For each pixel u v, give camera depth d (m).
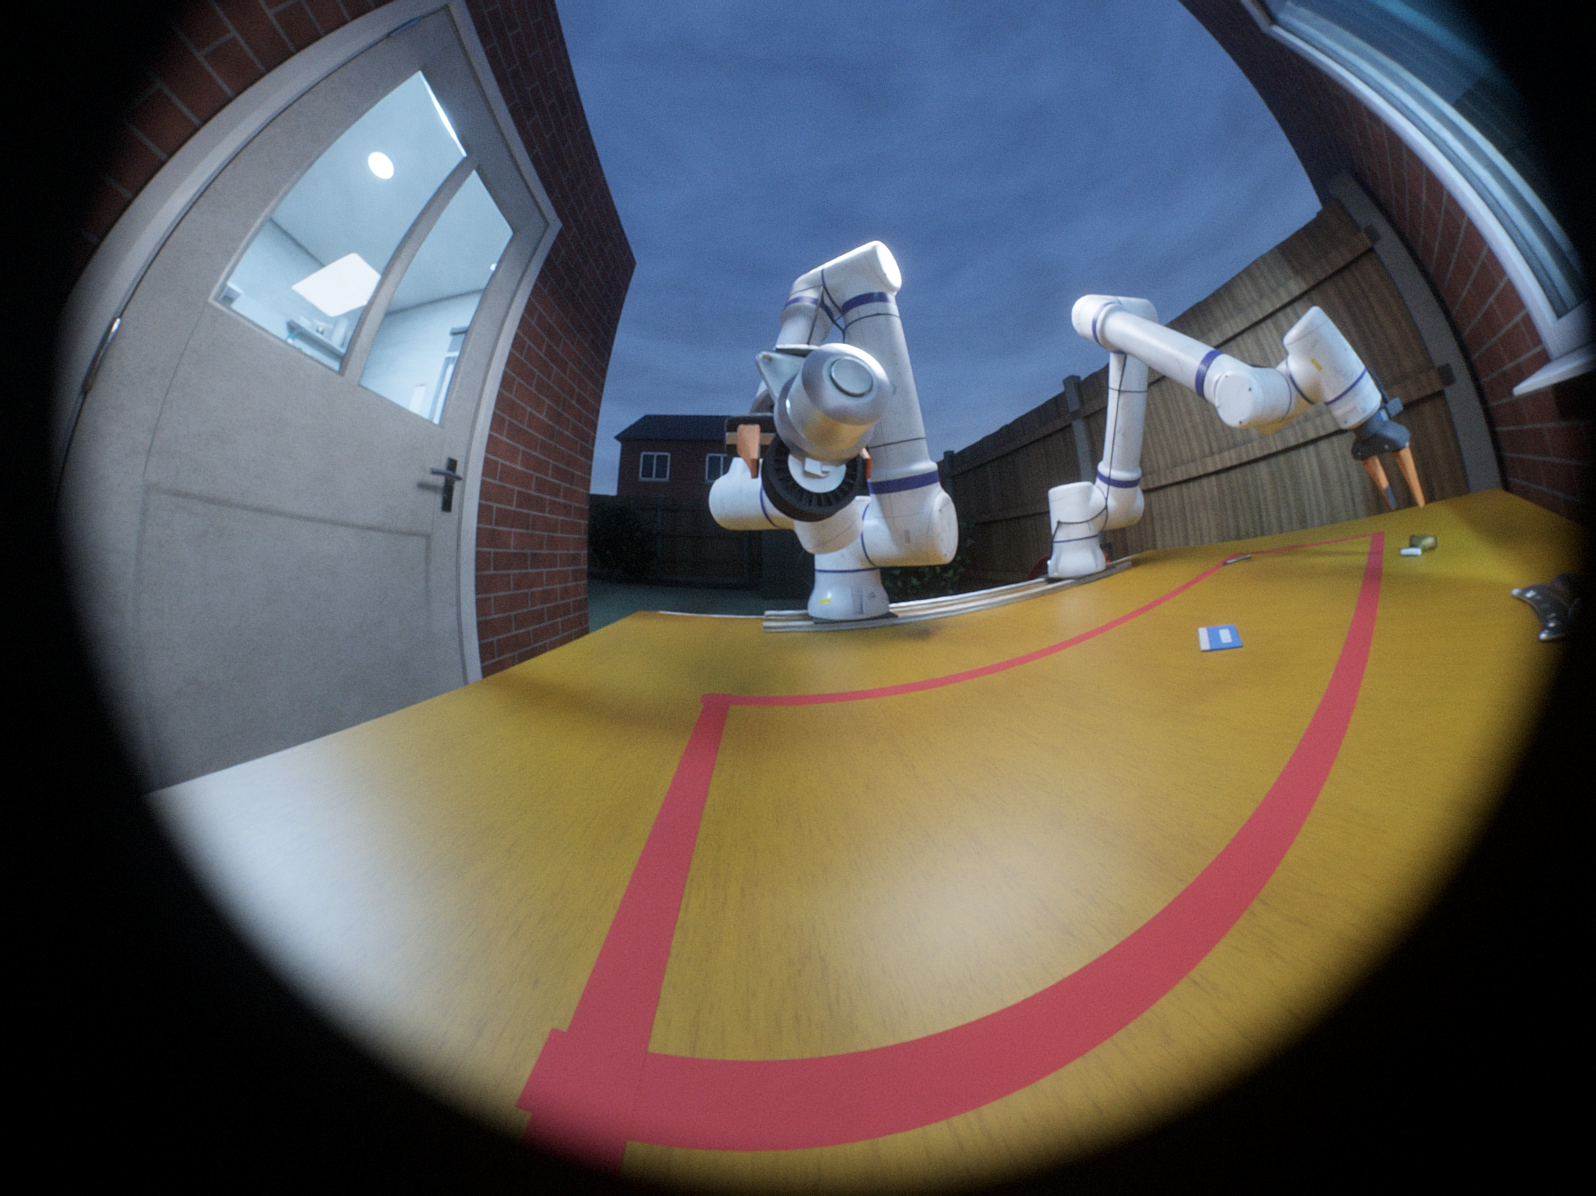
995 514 2.996
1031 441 2.544
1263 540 0.526
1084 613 0.559
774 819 0.151
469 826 0.058
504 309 0.863
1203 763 0.086
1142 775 0.110
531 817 0.091
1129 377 0.807
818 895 0.083
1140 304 0.747
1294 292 0.542
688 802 0.158
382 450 0.412
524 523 1.014
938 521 0.692
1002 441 2.999
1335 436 0.432
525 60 0.501
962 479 3.708
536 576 1.042
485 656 0.652
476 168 0.552
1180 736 0.125
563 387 1.326
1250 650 0.169
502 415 0.910
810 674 0.465
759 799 0.173
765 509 0.527
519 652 0.826
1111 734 0.174
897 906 0.072
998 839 0.107
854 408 0.178
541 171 0.853
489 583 0.764
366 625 0.284
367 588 0.315
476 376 0.765
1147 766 0.116
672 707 0.318
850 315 0.799
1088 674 0.303
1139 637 0.350
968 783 0.174
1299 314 0.551
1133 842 0.062
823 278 0.831
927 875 0.091
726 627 0.751
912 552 0.713
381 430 0.410
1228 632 0.227
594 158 1.188
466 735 0.136
